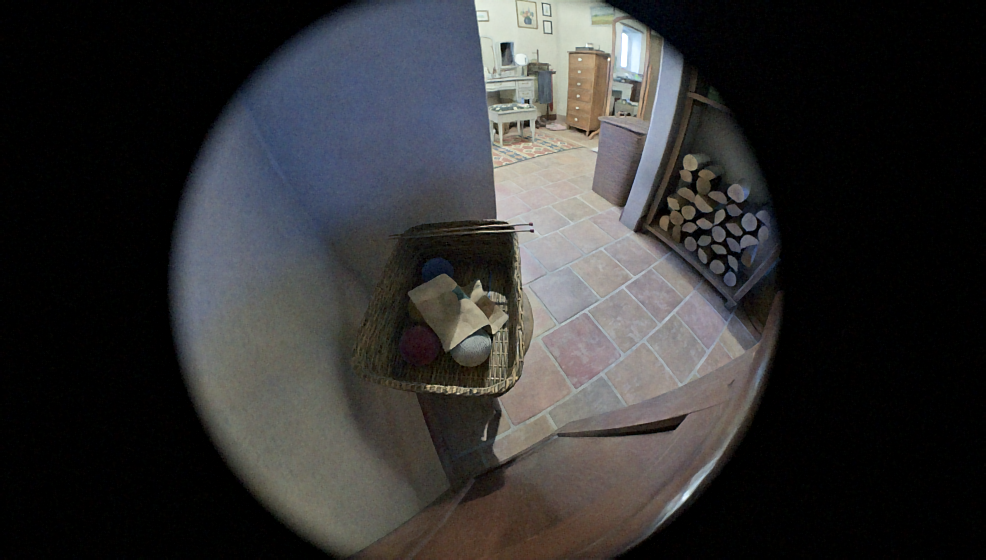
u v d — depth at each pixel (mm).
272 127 252
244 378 135
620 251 1083
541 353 808
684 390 149
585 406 658
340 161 365
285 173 322
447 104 375
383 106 329
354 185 413
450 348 339
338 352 342
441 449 566
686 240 920
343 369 332
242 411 115
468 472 577
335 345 342
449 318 375
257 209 233
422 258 533
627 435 181
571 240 1180
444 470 509
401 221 529
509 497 200
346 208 439
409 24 230
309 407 208
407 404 544
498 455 603
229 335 136
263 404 144
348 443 240
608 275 994
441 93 354
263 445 117
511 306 403
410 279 490
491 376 360
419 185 483
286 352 214
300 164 327
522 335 287
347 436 247
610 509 69
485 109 412
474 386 352
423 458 441
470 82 356
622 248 1095
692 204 815
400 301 444
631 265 1012
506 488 247
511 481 275
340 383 303
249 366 148
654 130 744
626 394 652
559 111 3007
